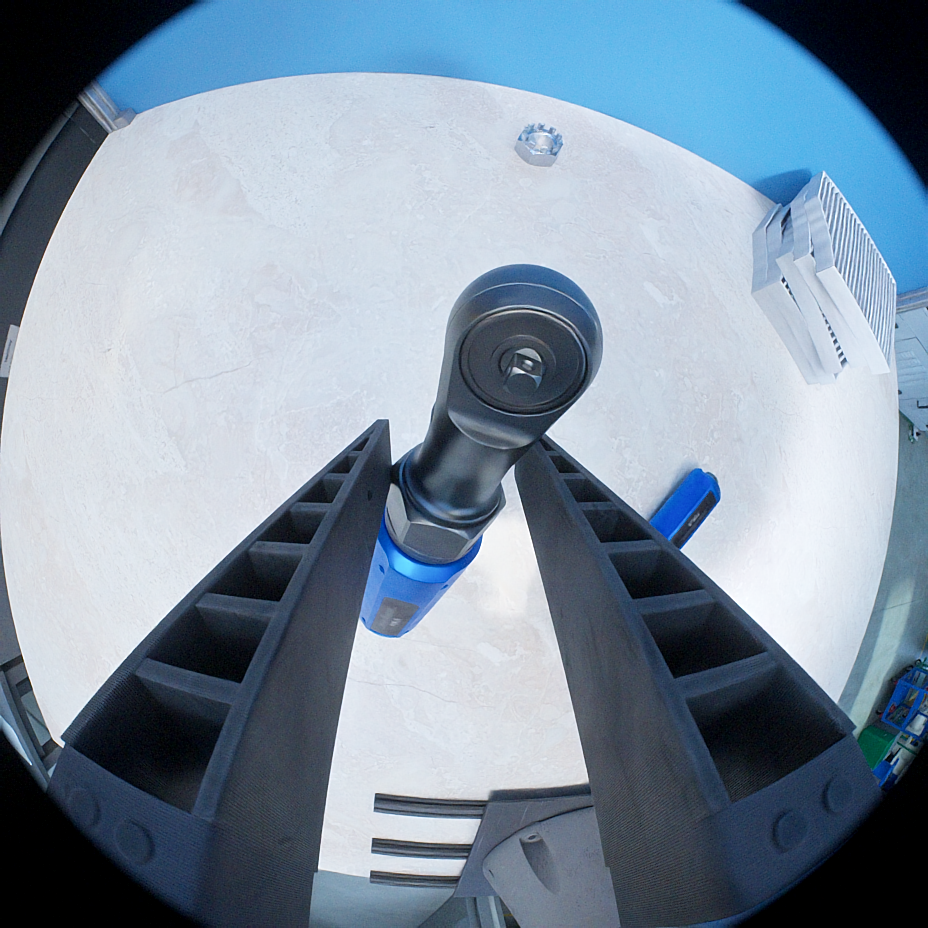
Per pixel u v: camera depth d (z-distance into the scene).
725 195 0.378
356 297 0.333
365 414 0.337
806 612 0.405
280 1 0.163
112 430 0.306
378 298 0.335
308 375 0.331
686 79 0.245
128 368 0.306
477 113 0.340
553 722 0.363
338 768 0.339
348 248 0.331
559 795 0.368
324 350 0.332
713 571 0.379
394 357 0.338
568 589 0.067
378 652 0.342
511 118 0.344
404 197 0.335
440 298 0.341
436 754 0.350
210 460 0.321
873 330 0.252
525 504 0.111
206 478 0.321
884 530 0.434
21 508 0.282
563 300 0.069
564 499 0.073
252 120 0.309
